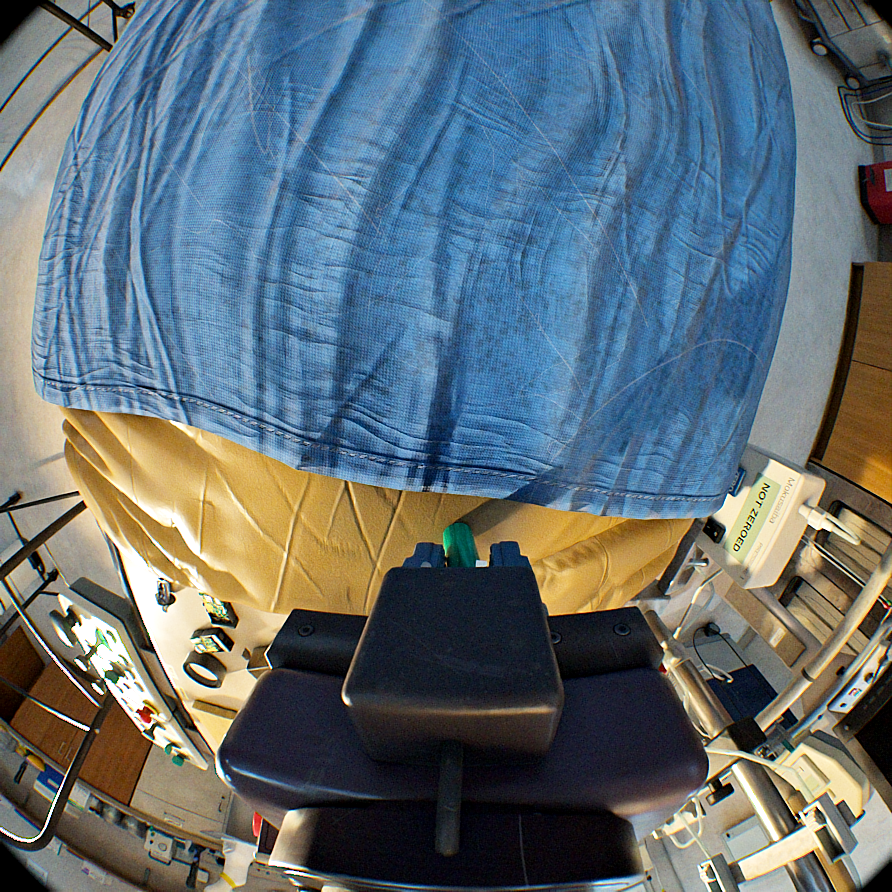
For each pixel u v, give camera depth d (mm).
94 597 279
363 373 133
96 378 114
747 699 1043
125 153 81
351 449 143
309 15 72
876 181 668
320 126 97
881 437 882
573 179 115
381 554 171
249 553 161
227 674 299
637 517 171
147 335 114
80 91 387
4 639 1210
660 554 214
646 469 162
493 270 125
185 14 53
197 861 706
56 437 888
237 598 172
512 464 152
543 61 93
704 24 73
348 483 154
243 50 74
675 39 83
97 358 112
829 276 1007
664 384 148
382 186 109
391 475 148
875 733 148
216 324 119
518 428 147
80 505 645
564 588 191
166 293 111
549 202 118
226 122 89
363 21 77
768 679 1465
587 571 189
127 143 79
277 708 53
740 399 153
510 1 78
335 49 83
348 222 112
